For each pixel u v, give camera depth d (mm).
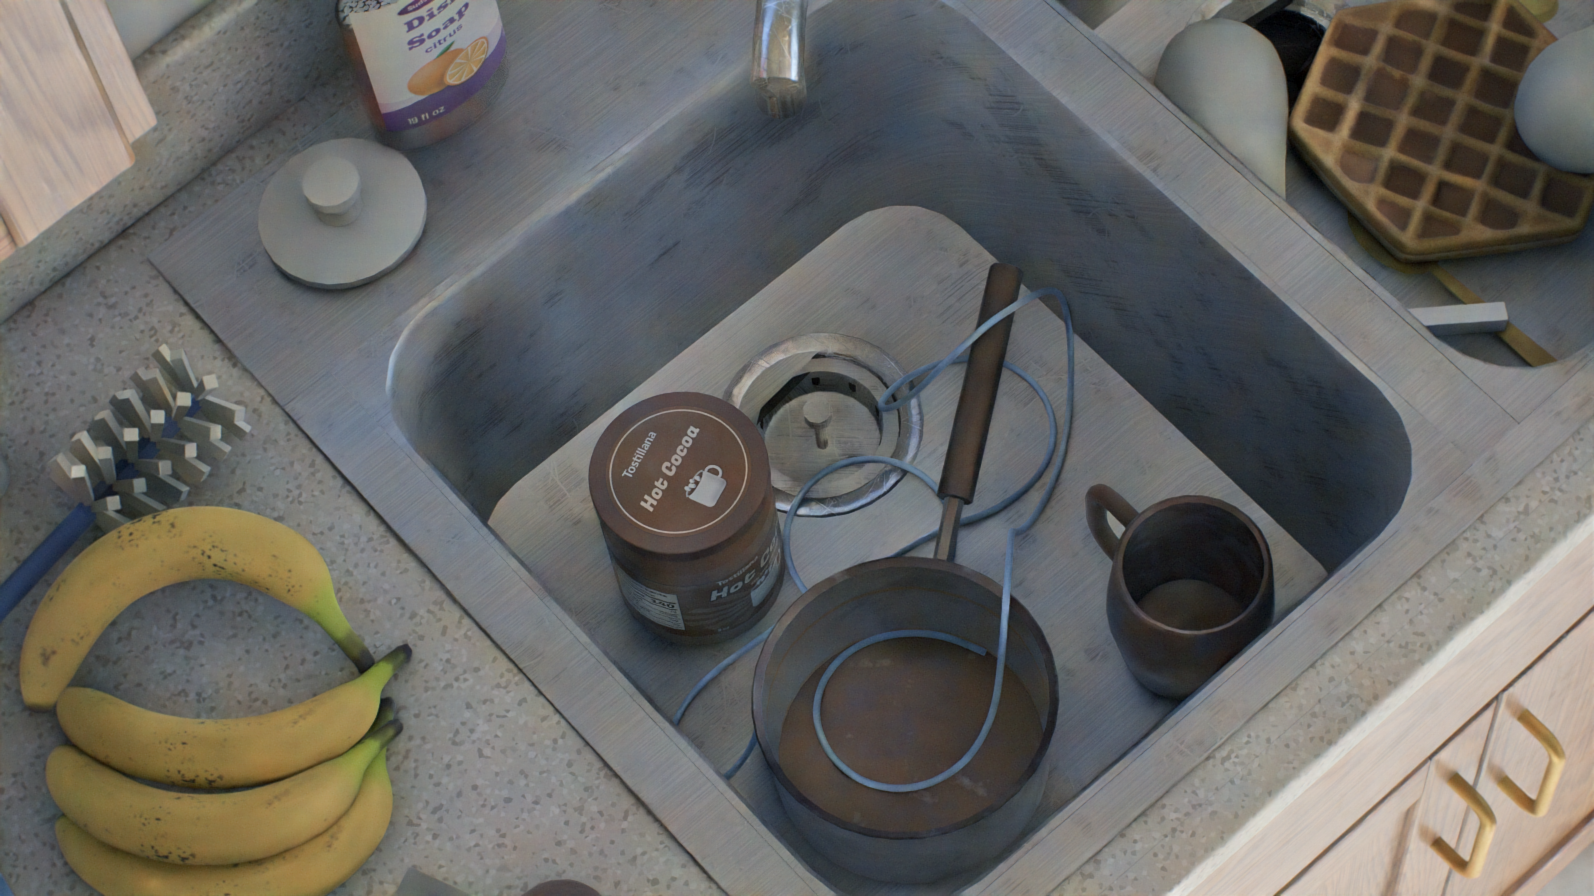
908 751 1753
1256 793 1536
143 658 1606
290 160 1718
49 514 1646
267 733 1520
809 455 1870
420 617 1606
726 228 1825
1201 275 1698
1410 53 1913
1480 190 1861
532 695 1584
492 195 1708
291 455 1651
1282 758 1543
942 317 1876
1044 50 1725
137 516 1642
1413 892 2005
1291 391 1696
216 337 1685
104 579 1567
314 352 1674
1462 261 1869
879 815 1738
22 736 1592
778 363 1870
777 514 1766
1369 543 1587
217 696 1595
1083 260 1802
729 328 1879
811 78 1783
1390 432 1628
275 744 1519
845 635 1771
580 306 1776
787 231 1872
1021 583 1798
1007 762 1747
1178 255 1705
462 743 1575
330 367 1669
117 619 1617
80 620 1572
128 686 1600
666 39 1744
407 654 1588
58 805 1542
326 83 1751
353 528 1631
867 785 1743
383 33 1624
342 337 1676
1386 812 1798
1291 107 2082
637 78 1734
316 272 1684
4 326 1697
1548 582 1686
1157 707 1760
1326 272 1654
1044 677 1702
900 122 1844
